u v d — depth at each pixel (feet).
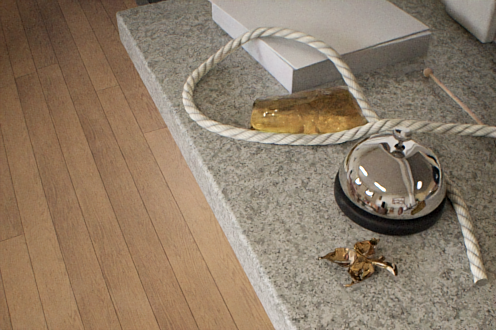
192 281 5.163
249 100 1.800
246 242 1.482
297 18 1.914
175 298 5.065
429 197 1.421
